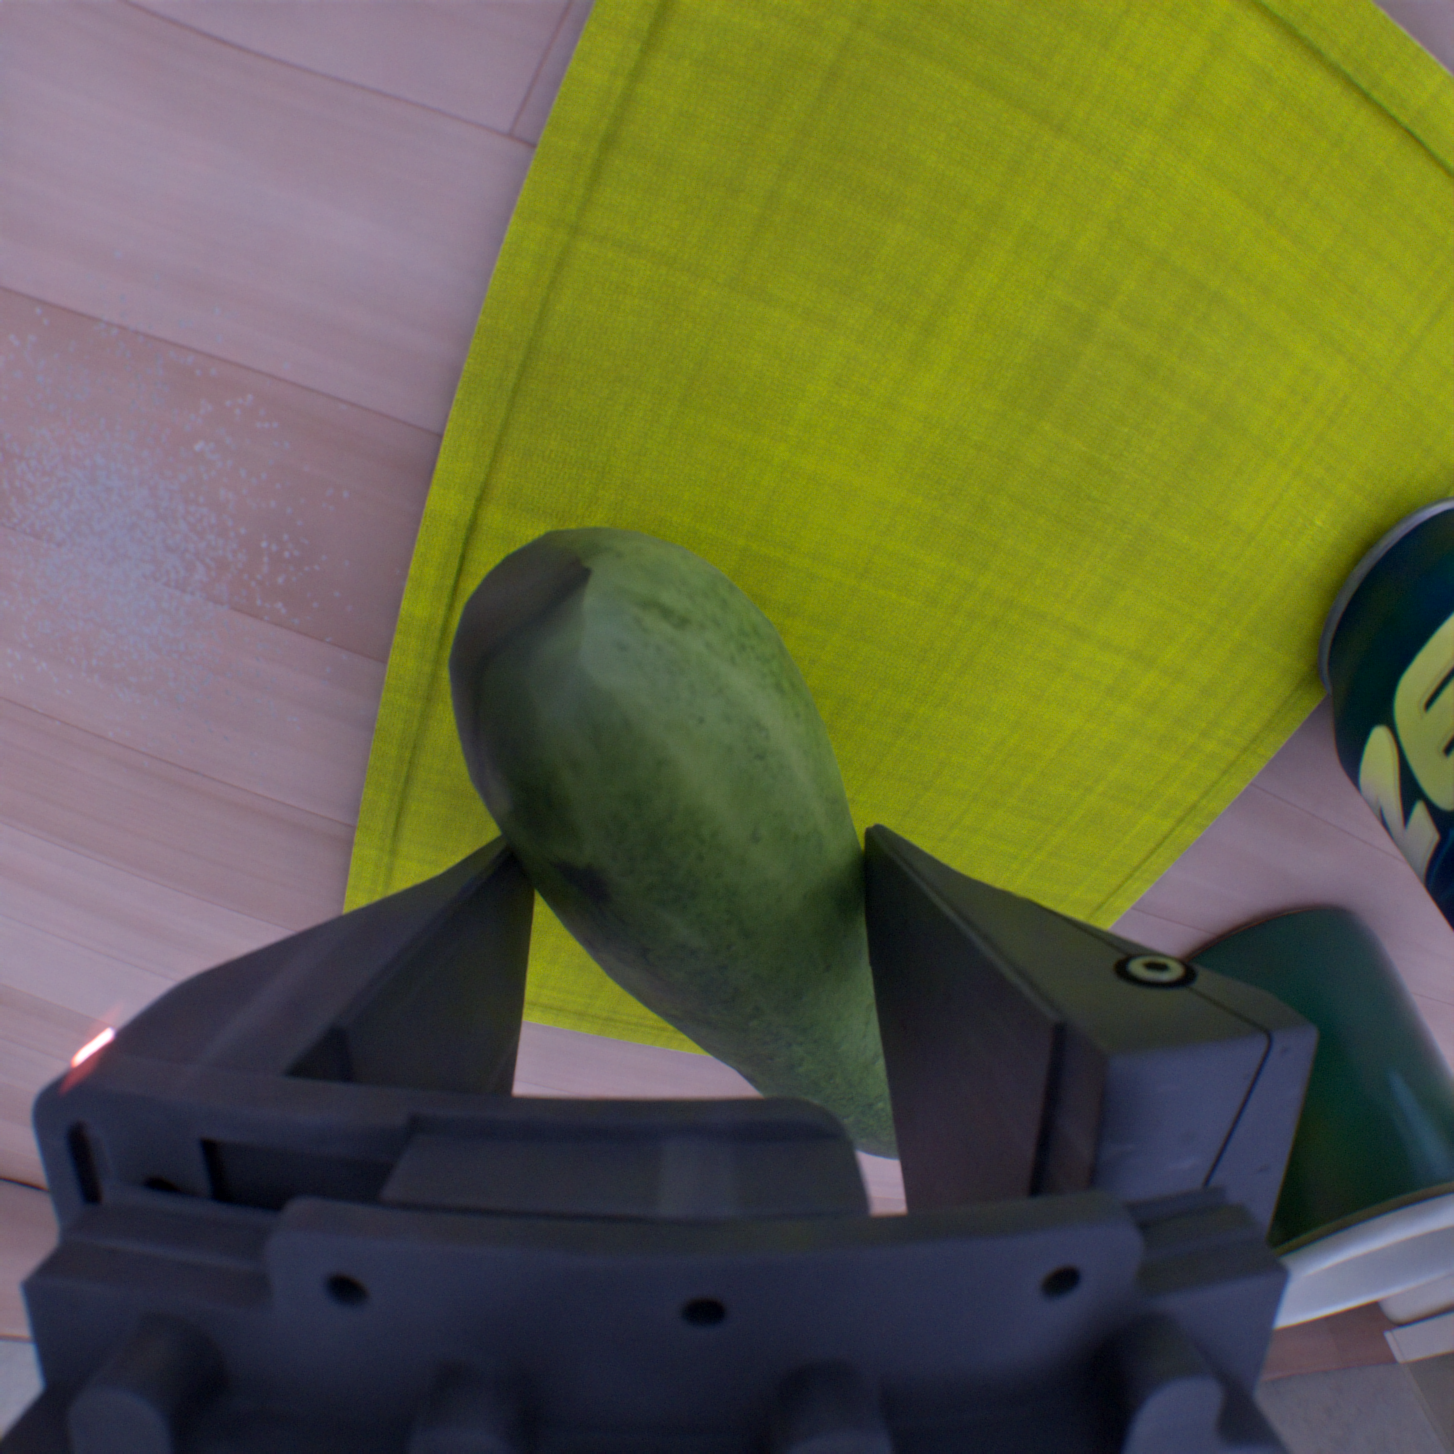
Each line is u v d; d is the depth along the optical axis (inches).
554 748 3.69
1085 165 3.75
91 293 3.95
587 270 4.08
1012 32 3.34
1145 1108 2.43
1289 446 4.73
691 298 4.20
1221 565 5.28
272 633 5.50
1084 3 3.23
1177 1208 2.08
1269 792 6.89
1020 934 3.49
